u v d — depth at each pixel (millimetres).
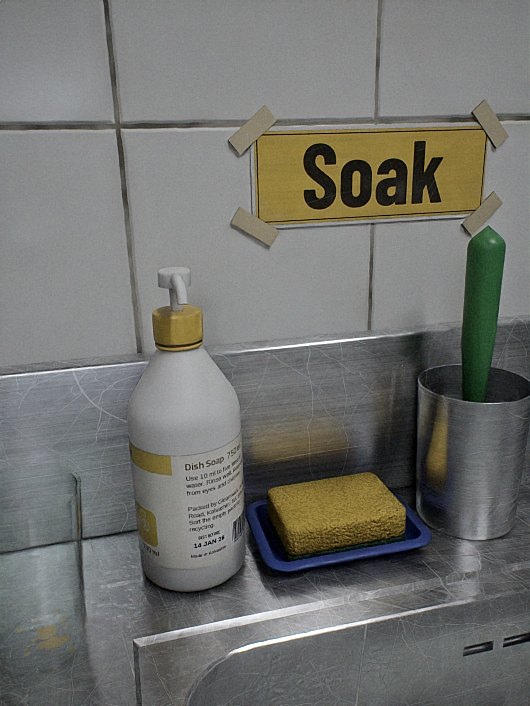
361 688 425
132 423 413
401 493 559
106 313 478
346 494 494
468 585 446
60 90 426
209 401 405
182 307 412
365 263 519
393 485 564
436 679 440
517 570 460
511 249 549
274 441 521
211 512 421
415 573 453
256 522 496
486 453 462
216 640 402
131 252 469
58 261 458
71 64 423
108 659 385
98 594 441
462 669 444
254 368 496
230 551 441
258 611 420
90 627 411
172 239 474
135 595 439
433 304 546
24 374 453
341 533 460
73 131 435
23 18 409
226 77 450
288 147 473
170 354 407
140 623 413
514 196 535
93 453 484
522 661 456
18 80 418
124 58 430
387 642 420
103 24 421
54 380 460
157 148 452
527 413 464
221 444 413
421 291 540
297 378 508
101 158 445
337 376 517
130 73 434
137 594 440
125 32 426
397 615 420
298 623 414
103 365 466
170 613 421
